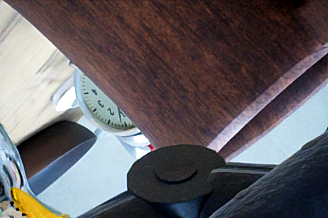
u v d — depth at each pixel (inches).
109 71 11.43
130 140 37.69
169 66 10.74
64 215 27.97
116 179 170.34
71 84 41.79
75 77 37.56
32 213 27.16
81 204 163.11
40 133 49.11
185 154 5.89
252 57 10.32
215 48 10.43
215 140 10.85
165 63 10.75
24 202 27.29
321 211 4.04
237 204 4.21
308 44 10.15
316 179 4.13
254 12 10.25
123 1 10.70
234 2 10.29
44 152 47.86
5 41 29.29
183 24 10.49
